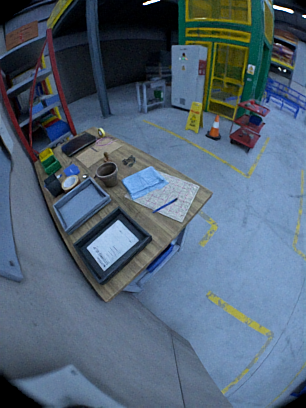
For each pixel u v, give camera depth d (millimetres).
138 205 665
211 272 1256
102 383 86
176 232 584
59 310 203
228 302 1064
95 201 664
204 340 860
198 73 2555
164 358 332
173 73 2906
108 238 551
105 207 660
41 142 1092
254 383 384
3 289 99
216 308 1042
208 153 2354
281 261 1234
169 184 734
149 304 1092
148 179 744
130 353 249
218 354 748
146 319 722
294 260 1209
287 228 1474
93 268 473
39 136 1210
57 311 194
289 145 2837
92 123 3351
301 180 2028
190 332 921
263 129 3229
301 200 1740
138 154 899
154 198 682
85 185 713
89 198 675
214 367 657
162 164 834
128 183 731
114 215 599
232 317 968
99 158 885
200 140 2613
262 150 2522
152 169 778
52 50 463
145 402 73
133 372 167
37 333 97
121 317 469
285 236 1412
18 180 453
